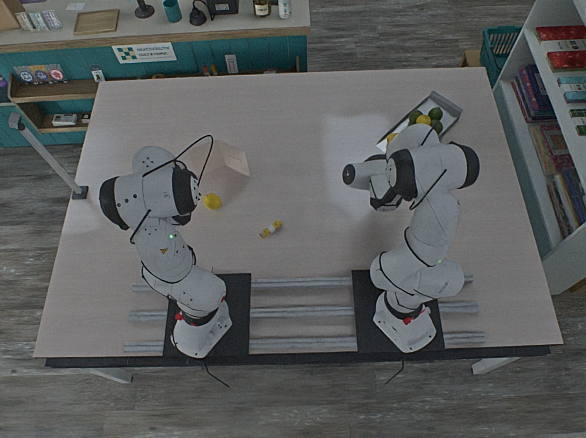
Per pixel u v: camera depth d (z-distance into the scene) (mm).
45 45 2092
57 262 1688
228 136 1933
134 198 954
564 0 1858
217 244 1701
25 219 2701
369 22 3392
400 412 2144
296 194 1790
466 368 2226
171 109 2014
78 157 2901
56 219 2694
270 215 1750
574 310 2338
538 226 1955
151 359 1515
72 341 1548
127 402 2204
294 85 2055
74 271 1669
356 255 1662
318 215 1743
